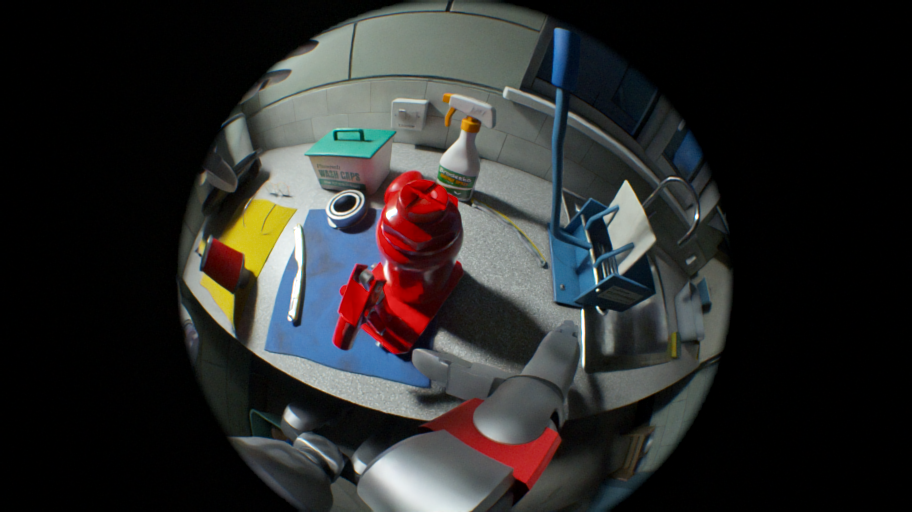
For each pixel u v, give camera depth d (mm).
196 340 67
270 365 882
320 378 252
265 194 369
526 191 508
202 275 224
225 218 309
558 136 188
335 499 542
